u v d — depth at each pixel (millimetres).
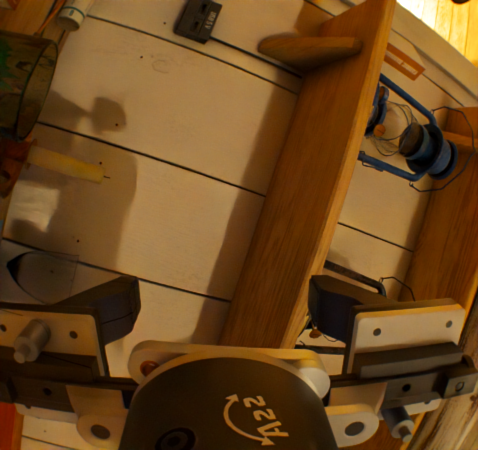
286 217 553
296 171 562
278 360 97
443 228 707
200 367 88
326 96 537
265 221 612
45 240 533
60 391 112
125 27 527
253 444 64
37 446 569
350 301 166
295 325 472
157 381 89
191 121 582
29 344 104
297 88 631
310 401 87
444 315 124
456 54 726
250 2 577
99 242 563
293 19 607
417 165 639
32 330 108
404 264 771
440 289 676
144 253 590
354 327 126
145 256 591
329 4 623
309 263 467
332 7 626
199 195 605
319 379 101
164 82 557
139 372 102
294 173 566
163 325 619
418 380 119
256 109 613
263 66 604
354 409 101
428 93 730
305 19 614
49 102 502
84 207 547
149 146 567
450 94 754
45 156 406
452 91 755
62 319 116
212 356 92
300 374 97
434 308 126
